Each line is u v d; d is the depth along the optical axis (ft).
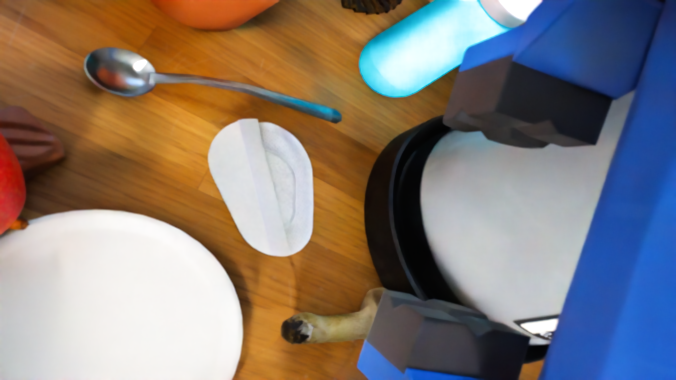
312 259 0.843
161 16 0.828
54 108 0.685
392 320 0.249
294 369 0.762
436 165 0.886
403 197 0.915
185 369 0.653
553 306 0.761
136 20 0.799
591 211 0.668
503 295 0.794
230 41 0.892
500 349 0.237
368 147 1.002
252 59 0.907
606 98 0.244
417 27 0.899
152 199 0.722
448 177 0.845
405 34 0.919
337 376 0.799
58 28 0.724
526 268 0.747
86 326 0.605
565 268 0.711
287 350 0.765
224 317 0.703
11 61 0.673
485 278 0.796
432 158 0.912
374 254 0.901
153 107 0.768
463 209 0.804
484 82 0.243
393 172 0.912
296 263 0.823
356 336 0.774
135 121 0.745
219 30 0.870
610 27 0.204
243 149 0.820
